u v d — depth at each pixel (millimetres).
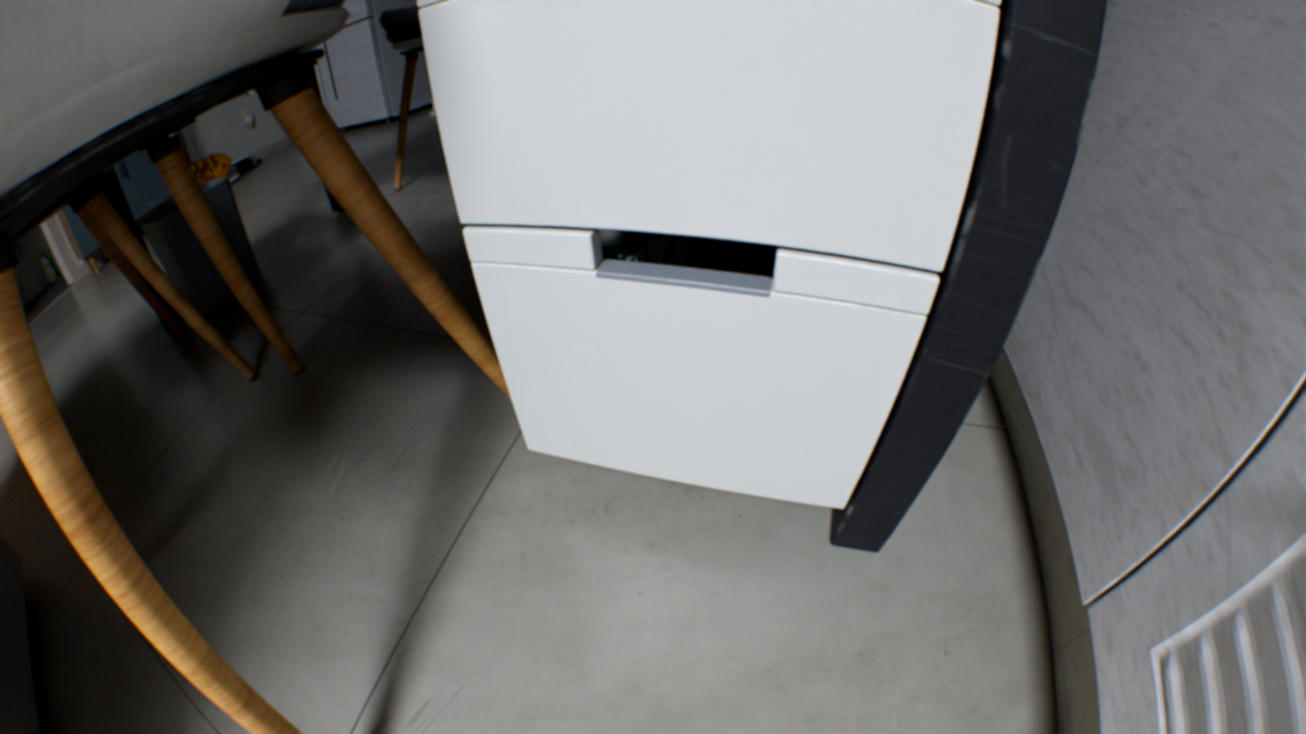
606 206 237
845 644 331
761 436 318
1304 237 67
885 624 339
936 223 192
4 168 50
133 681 229
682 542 418
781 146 193
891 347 244
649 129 204
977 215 184
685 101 191
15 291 77
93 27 57
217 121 2116
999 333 217
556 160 226
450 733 280
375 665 317
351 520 431
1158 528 171
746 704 302
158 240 665
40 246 1541
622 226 242
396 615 356
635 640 348
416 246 352
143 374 648
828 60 161
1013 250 187
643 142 209
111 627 264
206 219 363
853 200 199
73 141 86
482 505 452
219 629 310
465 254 884
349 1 1957
